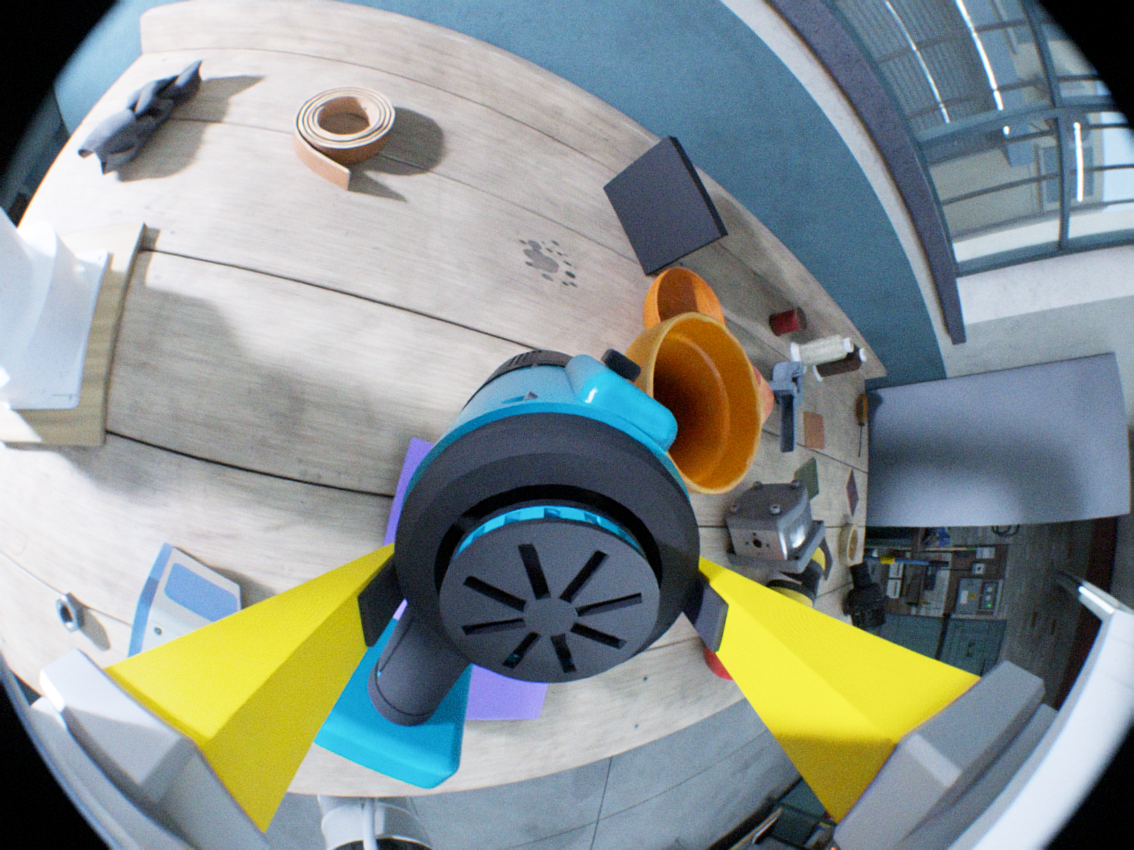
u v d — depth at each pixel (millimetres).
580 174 404
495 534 62
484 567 63
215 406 198
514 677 72
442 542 80
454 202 316
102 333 126
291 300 235
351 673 55
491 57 267
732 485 289
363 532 256
